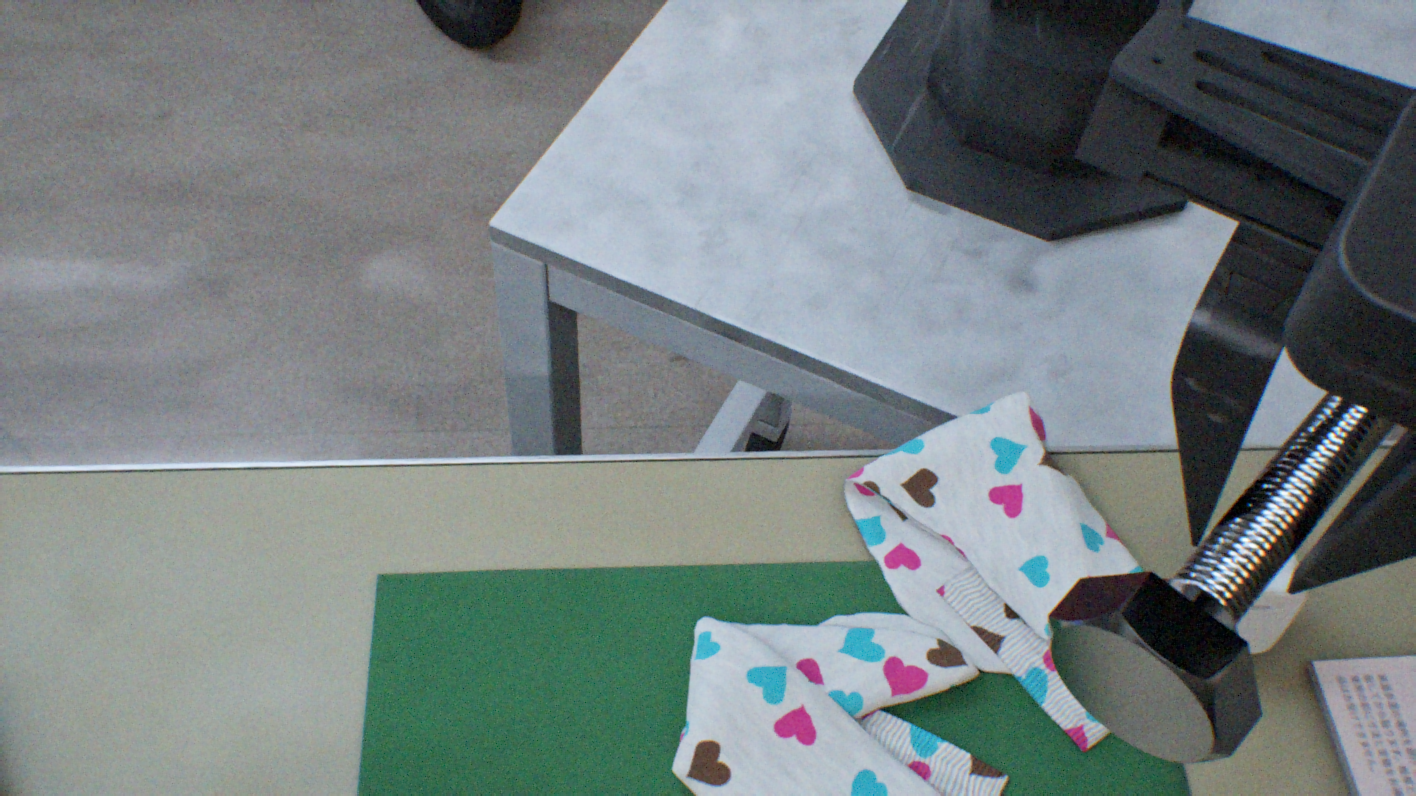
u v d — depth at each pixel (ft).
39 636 1.916
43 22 7.035
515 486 2.066
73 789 1.804
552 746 1.846
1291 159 0.996
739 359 2.810
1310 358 0.799
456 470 2.078
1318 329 0.783
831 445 5.822
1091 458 2.125
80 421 5.771
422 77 6.915
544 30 7.124
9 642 1.910
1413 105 0.795
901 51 3.115
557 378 3.178
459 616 1.944
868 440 5.841
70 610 1.938
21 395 5.831
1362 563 1.187
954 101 2.948
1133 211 2.878
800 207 2.897
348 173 6.557
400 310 6.132
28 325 6.026
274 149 6.623
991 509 2.034
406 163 6.602
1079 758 1.861
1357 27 3.245
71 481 2.048
